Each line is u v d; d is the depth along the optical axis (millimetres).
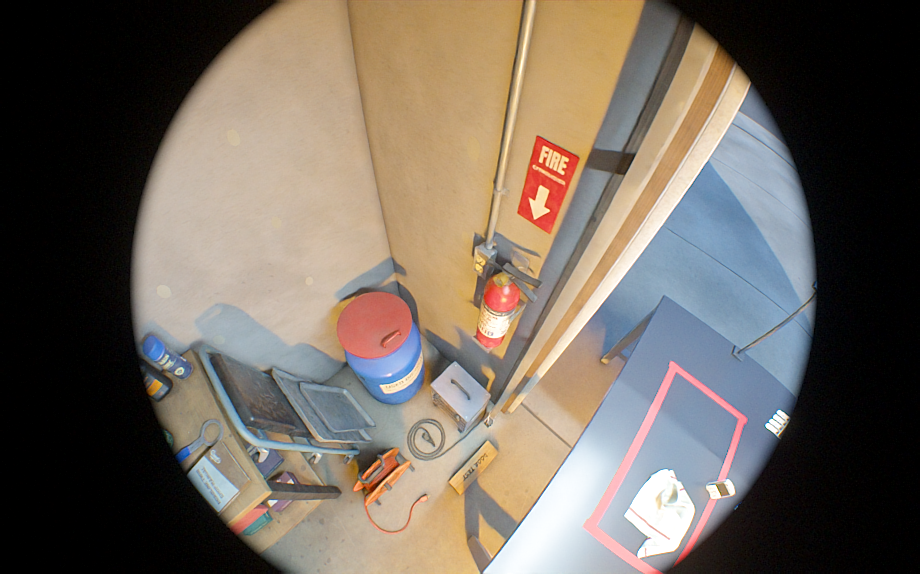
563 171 580
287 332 1290
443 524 1412
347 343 1220
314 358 1559
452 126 717
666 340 1282
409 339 1443
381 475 1305
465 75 602
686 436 1040
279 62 669
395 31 649
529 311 953
